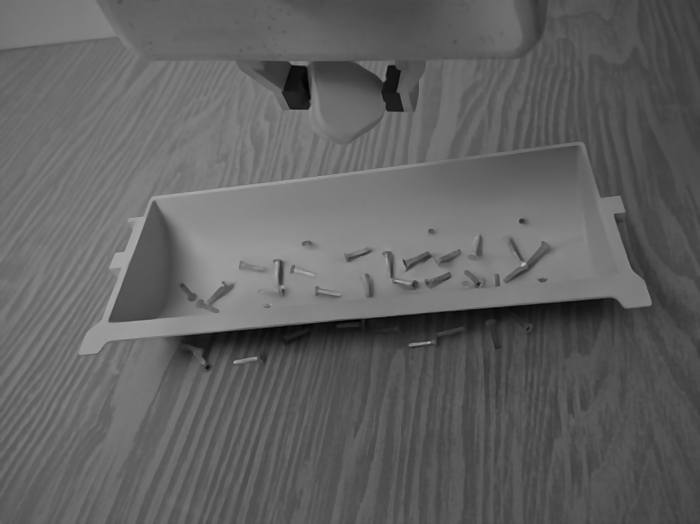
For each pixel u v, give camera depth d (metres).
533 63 0.657
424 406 0.416
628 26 0.668
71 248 0.596
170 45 0.317
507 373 0.421
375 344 0.456
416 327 0.459
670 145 0.537
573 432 0.386
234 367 0.467
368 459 0.399
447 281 0.478
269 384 0.451
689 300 0.433
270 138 0.657
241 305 0.500
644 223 0.485
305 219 0.514
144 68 0.813
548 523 0.354
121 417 0.456
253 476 0.406
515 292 0.391
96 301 0.542
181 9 0.294
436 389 0.422
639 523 0.346
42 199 0.659
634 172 0.524
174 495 0.408
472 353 0.436
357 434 0.411
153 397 0.463
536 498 0.364
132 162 0.674
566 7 0.718
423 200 0.497
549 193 0.484
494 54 0.279
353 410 0.424
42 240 0.613
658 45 0.636
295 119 0.672
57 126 0.755
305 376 0.449
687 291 0.438
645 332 0.423
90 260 0.579
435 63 0.693
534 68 0.650
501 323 0.448
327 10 0.276
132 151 0.689
